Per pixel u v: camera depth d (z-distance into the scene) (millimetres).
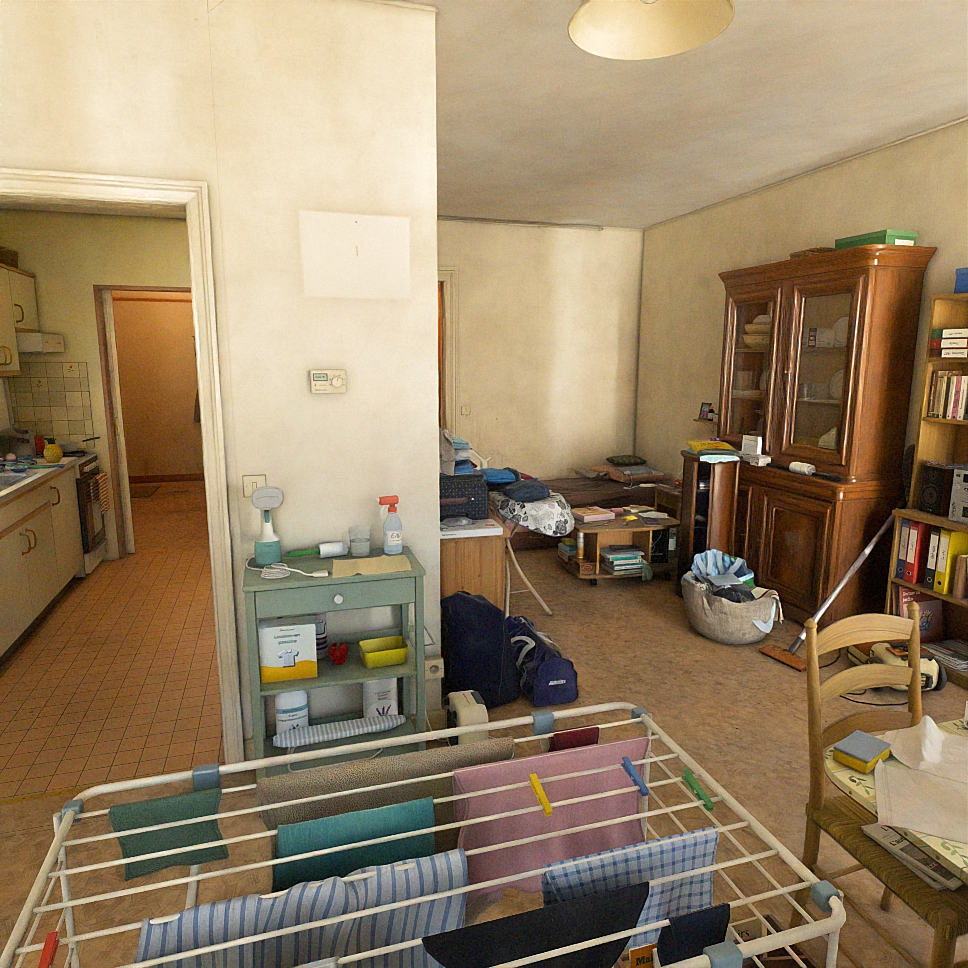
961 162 3498
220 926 804
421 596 2394
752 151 4040
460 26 2525
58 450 4428
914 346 3776
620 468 6300
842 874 1837
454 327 6058
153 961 740
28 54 2077
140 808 995
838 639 1774
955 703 3150
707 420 5493
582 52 2737
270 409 2460
